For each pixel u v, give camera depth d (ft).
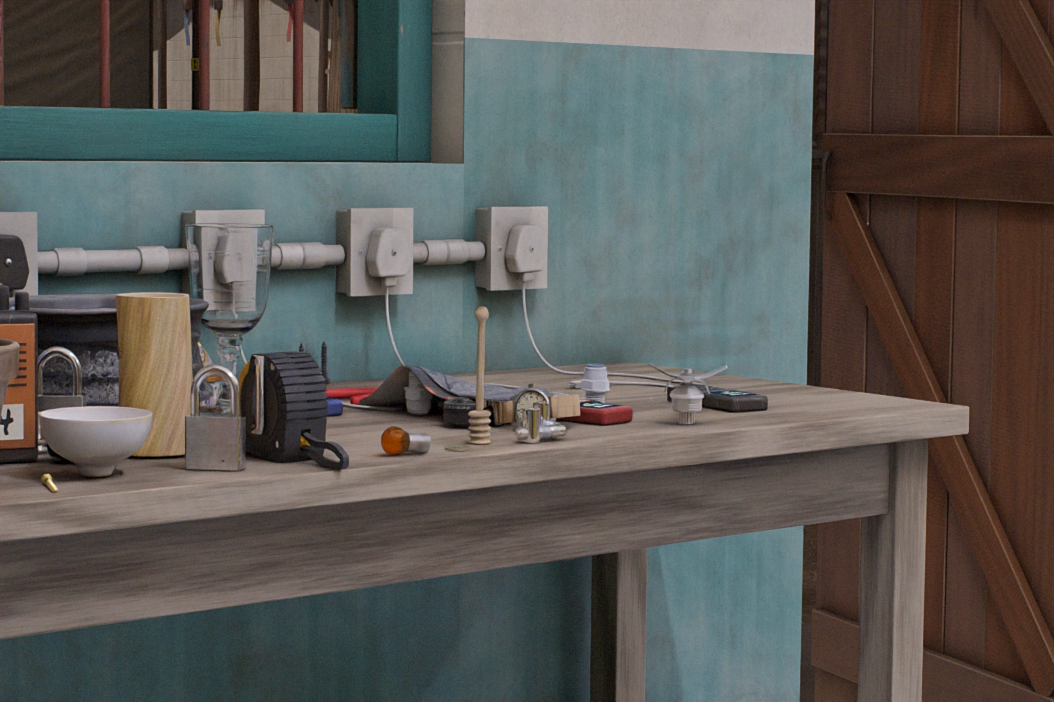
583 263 9.038
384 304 8.423
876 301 13.977
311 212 8.186
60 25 75.362
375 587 8.485
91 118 7.822
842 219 14.314
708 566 9.604
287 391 6.200
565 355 9.010
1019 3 12.594
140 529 5.901
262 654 8.180
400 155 8.678
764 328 9.723
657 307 9.313
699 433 7.007
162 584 5.955
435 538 6.528
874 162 13.955
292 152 8.362
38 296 7.155
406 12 8.651
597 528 6.929
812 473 7.529
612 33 9.054
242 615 8.113
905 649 7.844
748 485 7.338
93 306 7.241
